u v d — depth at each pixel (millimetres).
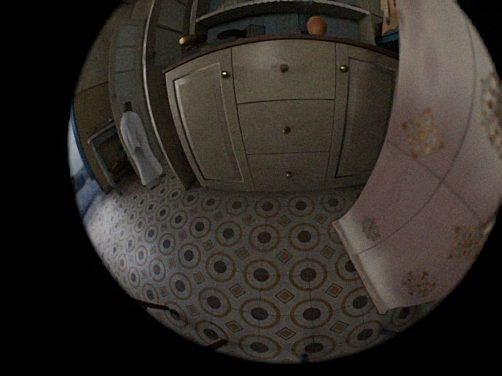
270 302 210
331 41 374
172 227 441
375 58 392
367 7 398
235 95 482
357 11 446
